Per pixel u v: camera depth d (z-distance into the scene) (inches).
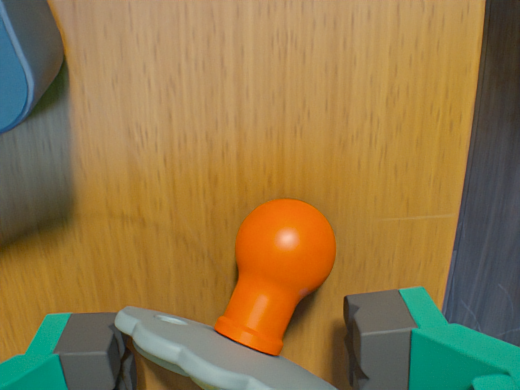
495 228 41.48
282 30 3.76
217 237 4.40
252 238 3.87
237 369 3.24
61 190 4.09
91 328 3.95
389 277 4.73
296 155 4.16
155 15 3.62
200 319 4.73
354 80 3.96
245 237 3.92
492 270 43.22
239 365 3.31
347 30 3.80
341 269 4.65
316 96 3.98
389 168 4.29
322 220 3.98
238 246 3.98
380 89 4.01
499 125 37.77
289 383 3.38
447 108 4.12
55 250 4.31
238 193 4.25
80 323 4.01
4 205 4.09
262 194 4.28
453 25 3.85
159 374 4.96
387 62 3.92
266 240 3.81
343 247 4.55
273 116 4.02
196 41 3.73
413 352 3.71
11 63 2.80
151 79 3.81
